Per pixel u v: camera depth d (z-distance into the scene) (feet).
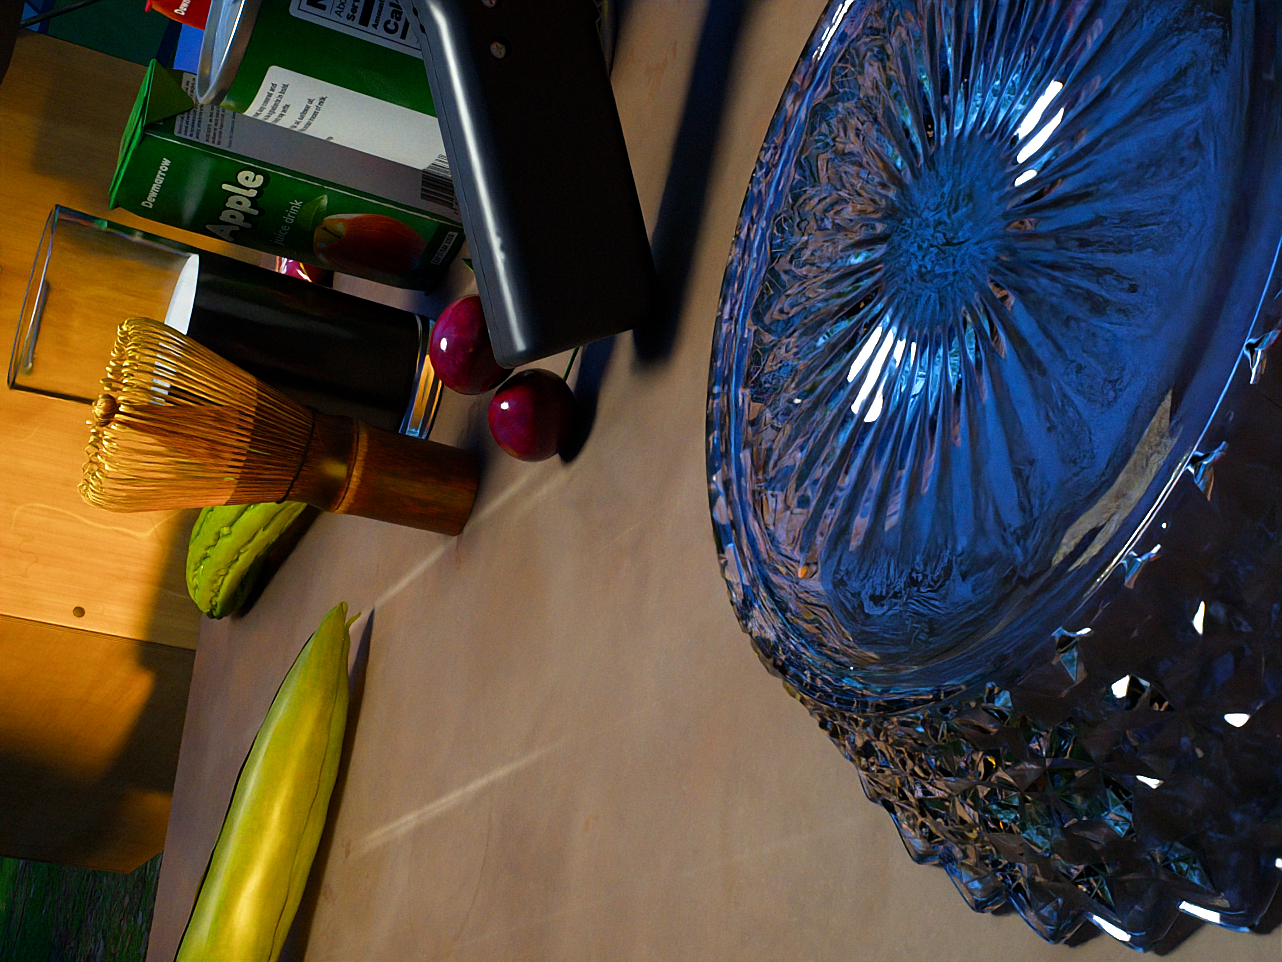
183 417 1.768
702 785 1.262
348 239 2.104
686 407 1.435
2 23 0.179
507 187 1.449
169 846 2.854
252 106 1.744
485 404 1.906
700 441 1.396
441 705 1.811
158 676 3.753
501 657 1.686
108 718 4.089
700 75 1.570
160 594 3.573
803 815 1.129
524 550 1.696
